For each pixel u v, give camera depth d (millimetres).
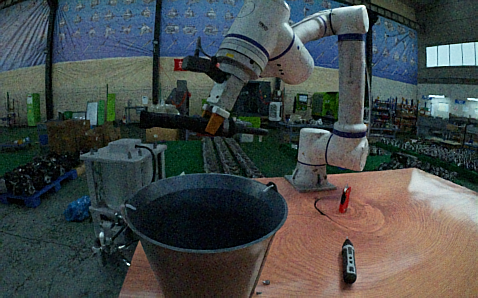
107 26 8909
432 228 626
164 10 9233
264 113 8082
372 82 11675
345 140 894
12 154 3747
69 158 3063
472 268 361
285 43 414
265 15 365
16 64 8288
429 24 10280
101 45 9069
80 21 8582
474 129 4161
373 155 4310
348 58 798
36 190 2028
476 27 6724
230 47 372
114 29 9009
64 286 1024
